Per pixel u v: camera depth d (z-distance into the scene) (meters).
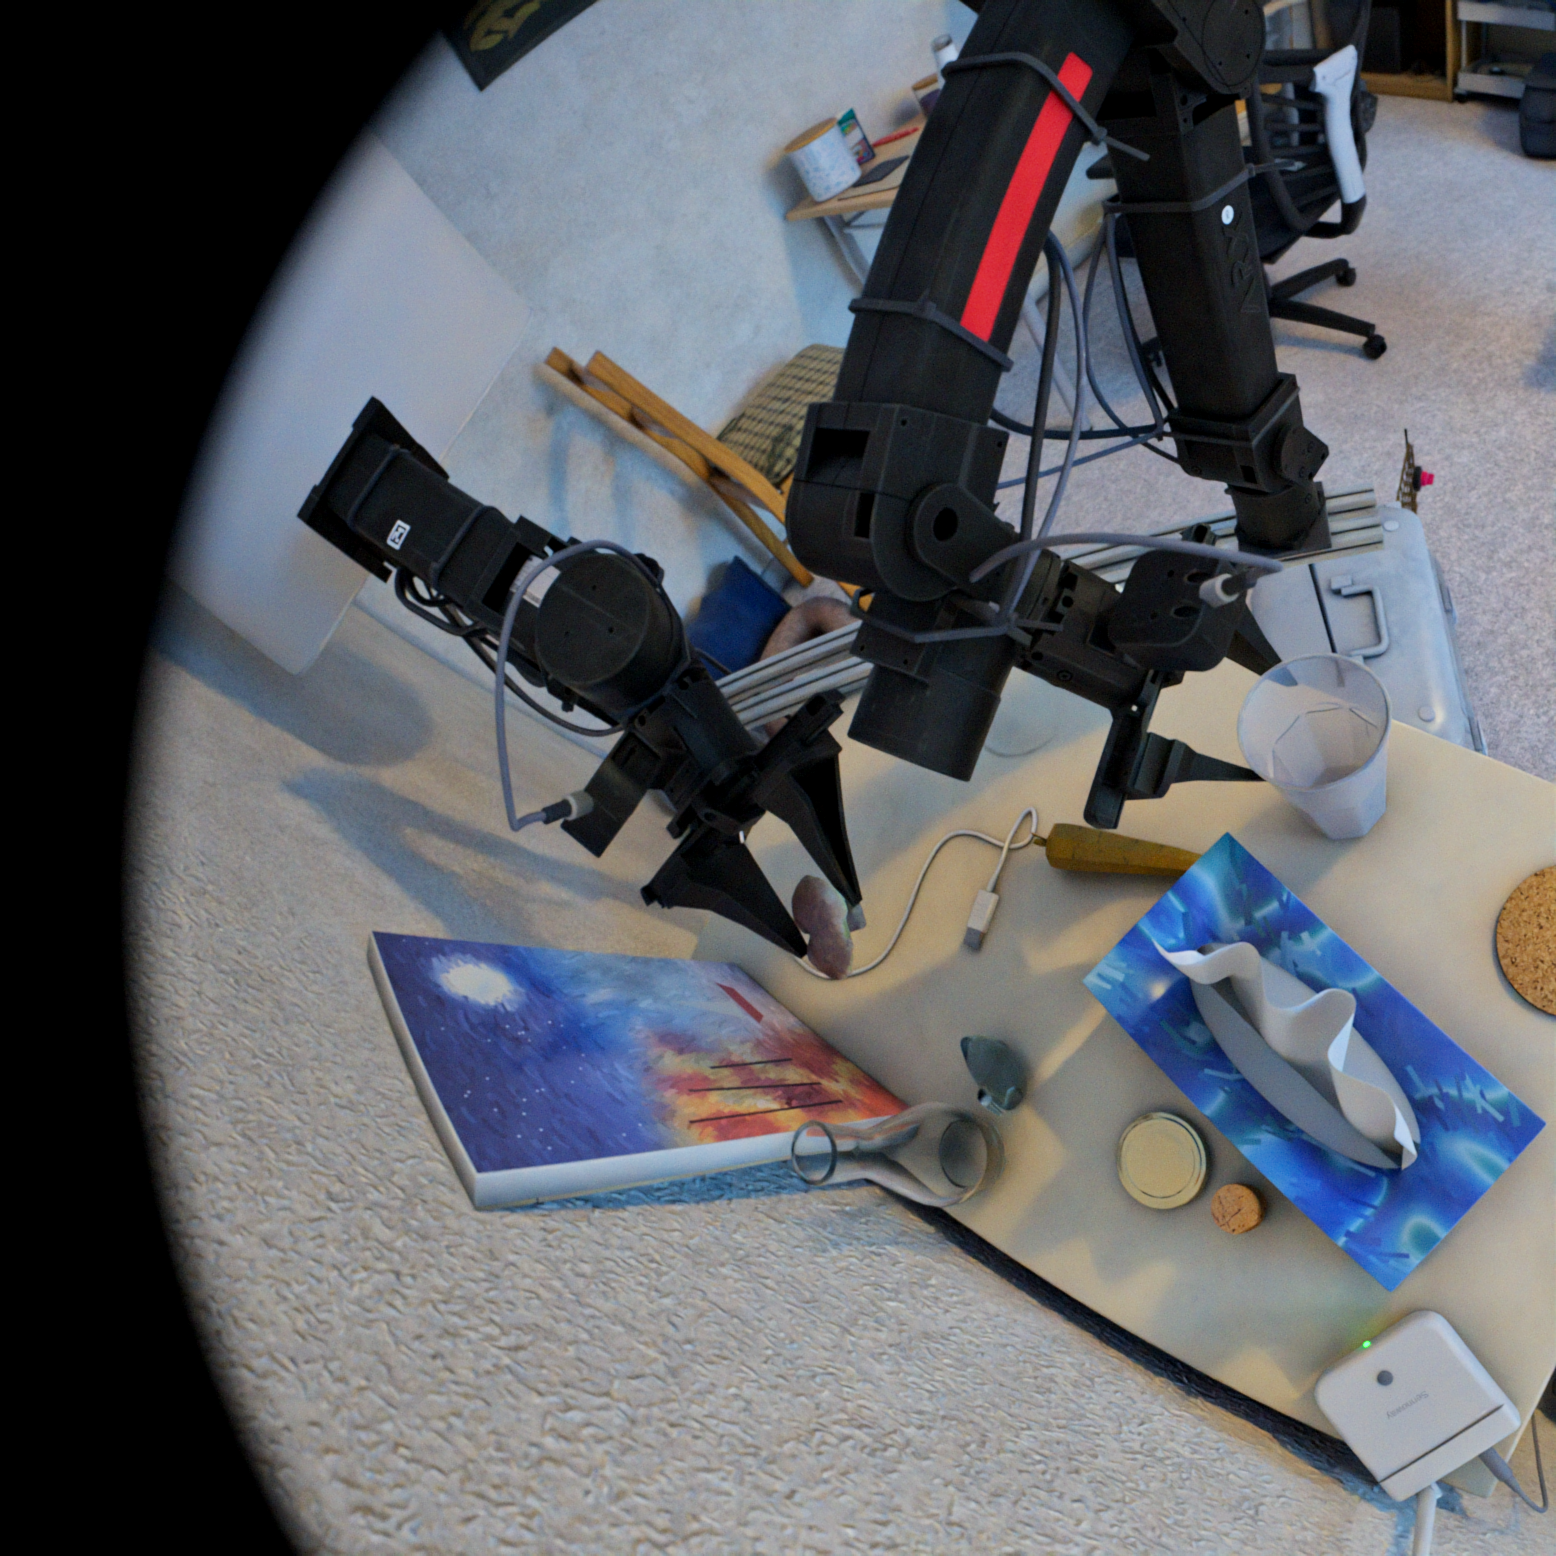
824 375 1.145
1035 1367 0.380
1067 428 1.672
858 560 0.225
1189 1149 0.468
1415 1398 0.412
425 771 0.399
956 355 0.217
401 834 0.290
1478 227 1.918
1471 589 1.530
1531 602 1.524
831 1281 0.330
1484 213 1.944
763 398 1.132
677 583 1.255
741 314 1.063
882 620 0.266
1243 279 0.351
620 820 0.228
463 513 0.182
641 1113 0.274
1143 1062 0.491
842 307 1.302
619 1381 0.159
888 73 0.964
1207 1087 0.416
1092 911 0.518
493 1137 0.178
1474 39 2.047
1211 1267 0.457
